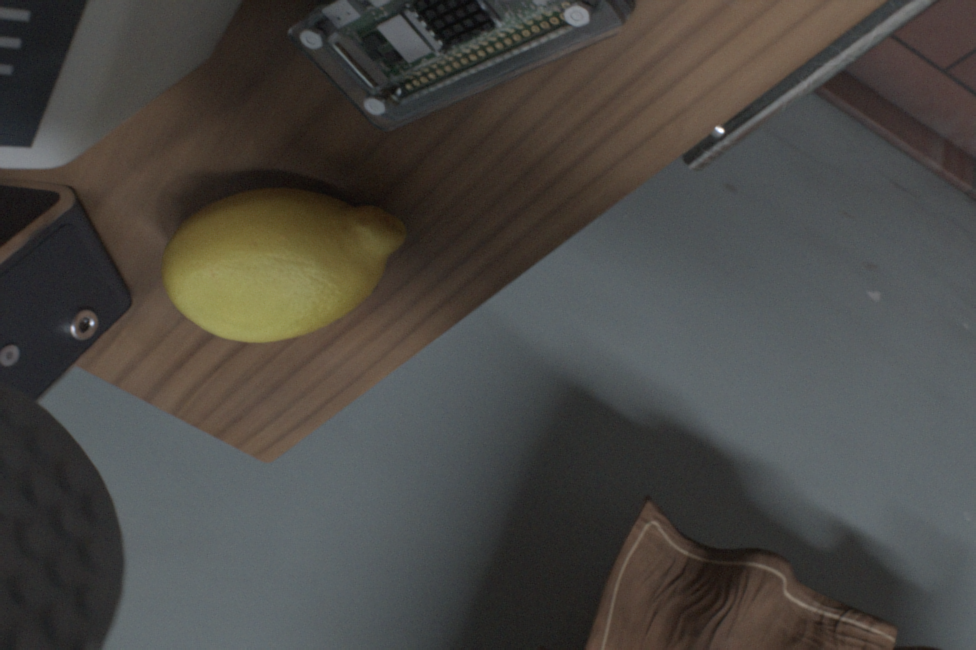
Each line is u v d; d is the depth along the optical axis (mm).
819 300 854
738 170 908
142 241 338
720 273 806
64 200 319
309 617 486
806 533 687
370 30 237
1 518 72
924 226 1022
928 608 704
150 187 314
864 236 951
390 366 352
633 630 479
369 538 525
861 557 700
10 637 69
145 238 336
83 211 328
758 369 761
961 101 1101
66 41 168
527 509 584
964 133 1129
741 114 332
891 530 732
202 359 387
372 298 324
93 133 204
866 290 899
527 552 568
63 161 204
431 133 261
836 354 822
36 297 311
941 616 706
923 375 867
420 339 333
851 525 713
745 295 806
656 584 504
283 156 285
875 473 759
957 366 902
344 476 538
